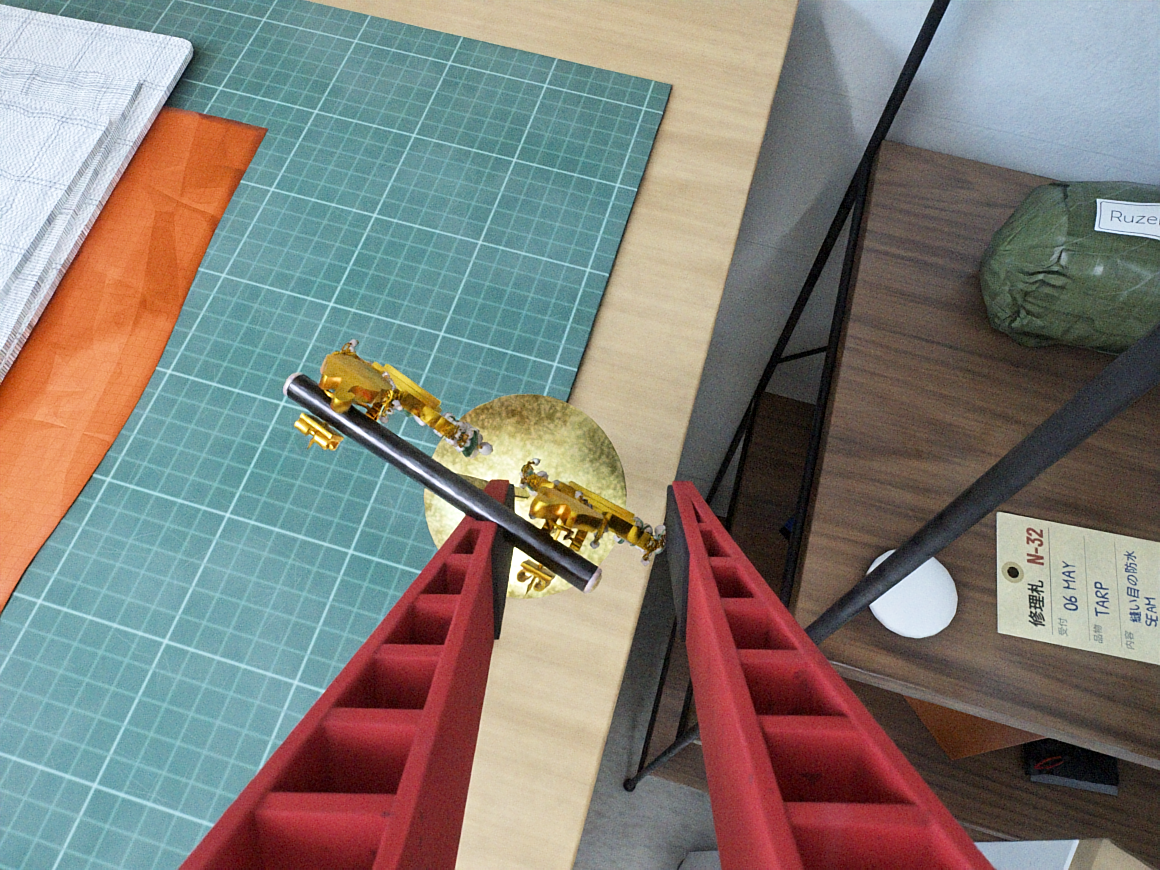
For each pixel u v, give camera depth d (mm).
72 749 298
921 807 85
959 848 80
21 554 325
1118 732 388
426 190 404
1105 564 419
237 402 355
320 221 395
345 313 375
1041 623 406
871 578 281
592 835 1077
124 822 289
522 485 190
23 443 345
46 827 287
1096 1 456
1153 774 685
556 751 304
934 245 500
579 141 419
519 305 378
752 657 113
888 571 268
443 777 100
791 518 767
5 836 286
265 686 308
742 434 913
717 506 1161
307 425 162
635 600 327
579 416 258
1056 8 465
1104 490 438
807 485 456
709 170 417
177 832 288
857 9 498
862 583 289
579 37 453
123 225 392
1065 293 419
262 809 86
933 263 495
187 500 337
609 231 396
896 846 84
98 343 365
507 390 360
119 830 288
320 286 380
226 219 395
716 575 140
